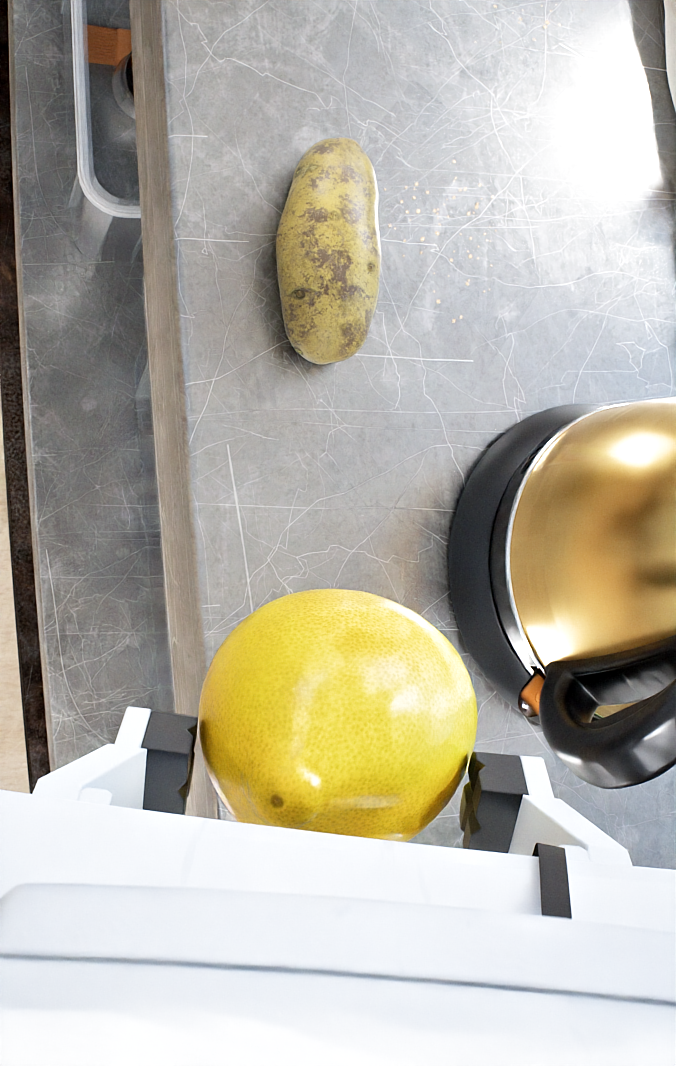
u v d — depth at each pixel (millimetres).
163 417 569
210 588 498
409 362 537
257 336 512
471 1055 61
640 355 581
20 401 1311
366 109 539
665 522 423
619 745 398
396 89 545
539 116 571
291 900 72
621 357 577
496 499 524
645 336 583
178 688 575
